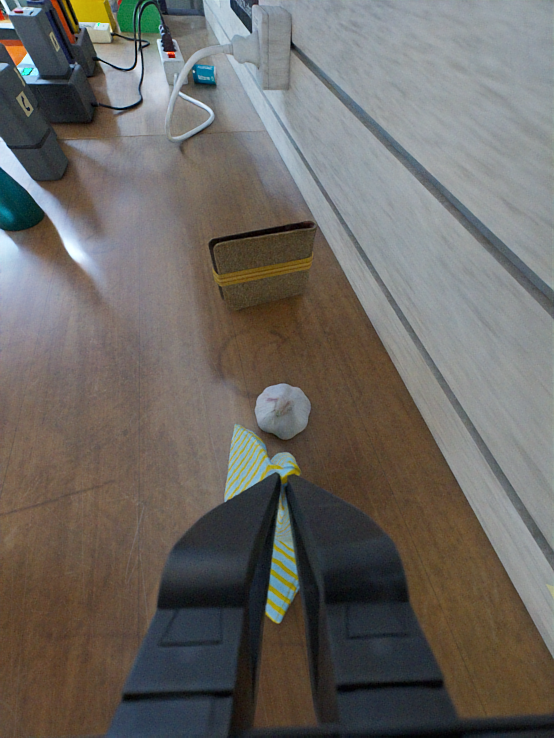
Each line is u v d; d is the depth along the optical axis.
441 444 0.238
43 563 0.183
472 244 0.169
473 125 0.153
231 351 0.281
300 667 0.166
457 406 0.215
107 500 0.205
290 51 0.373
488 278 0.163
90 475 0.213
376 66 0.218
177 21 1.043
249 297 0.301
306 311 0.316
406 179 0.212
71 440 0.226
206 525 0.071
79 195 0.407
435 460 0.236
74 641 0.165
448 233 0.184
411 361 0.254
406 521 0.210
